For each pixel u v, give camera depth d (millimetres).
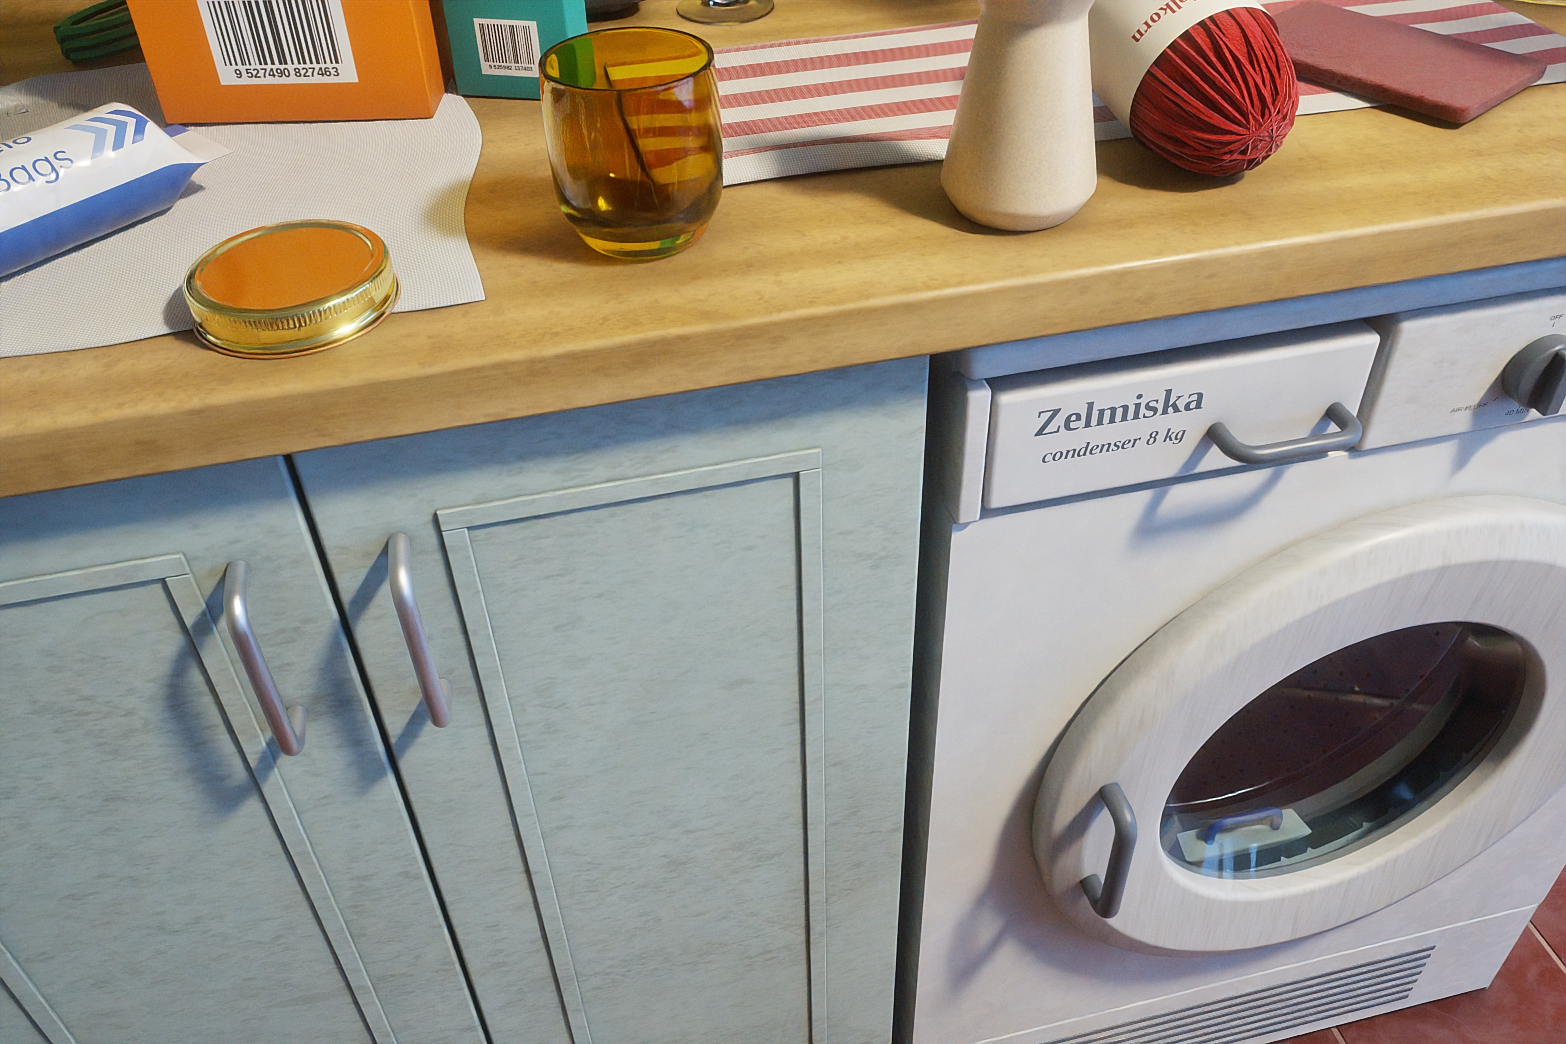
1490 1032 1239
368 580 621
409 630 601
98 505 561
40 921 716
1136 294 594
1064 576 741
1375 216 611
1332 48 740
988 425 655
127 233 630
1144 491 713
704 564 665
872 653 738
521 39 722
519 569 638
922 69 759
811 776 792
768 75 758
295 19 688
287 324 532
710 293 572
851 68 763
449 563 623
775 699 743
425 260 600
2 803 655
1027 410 648
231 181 672
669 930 864
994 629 756
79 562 576
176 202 654
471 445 586
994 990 1029
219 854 716
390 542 604
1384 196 626
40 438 512
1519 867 1110
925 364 617
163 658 621
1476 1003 1262
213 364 538
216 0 681
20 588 575
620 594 664
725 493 638
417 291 578
